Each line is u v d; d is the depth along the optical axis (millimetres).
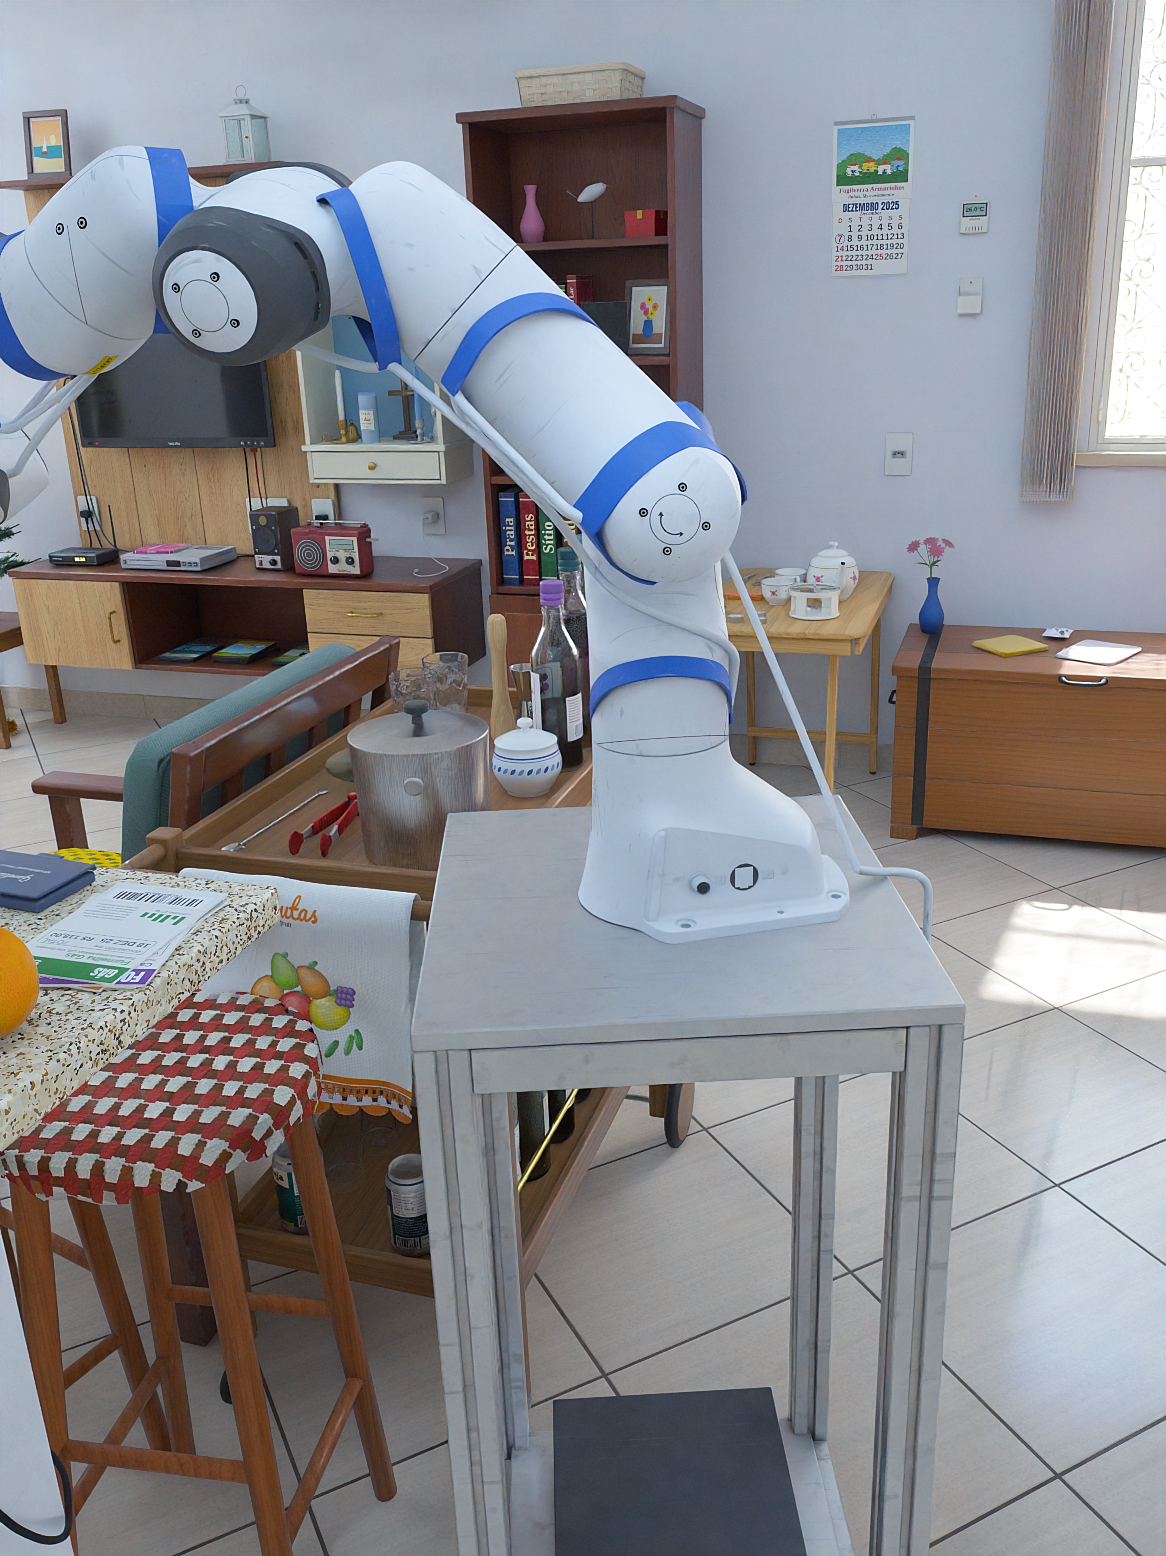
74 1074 805
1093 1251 2034
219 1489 1681
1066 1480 1650
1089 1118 2355
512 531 3886
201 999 1451
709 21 3529
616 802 1048
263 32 3905
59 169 4140
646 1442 1419
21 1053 798
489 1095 1377
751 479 3899
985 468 3688
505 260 912
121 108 4120
